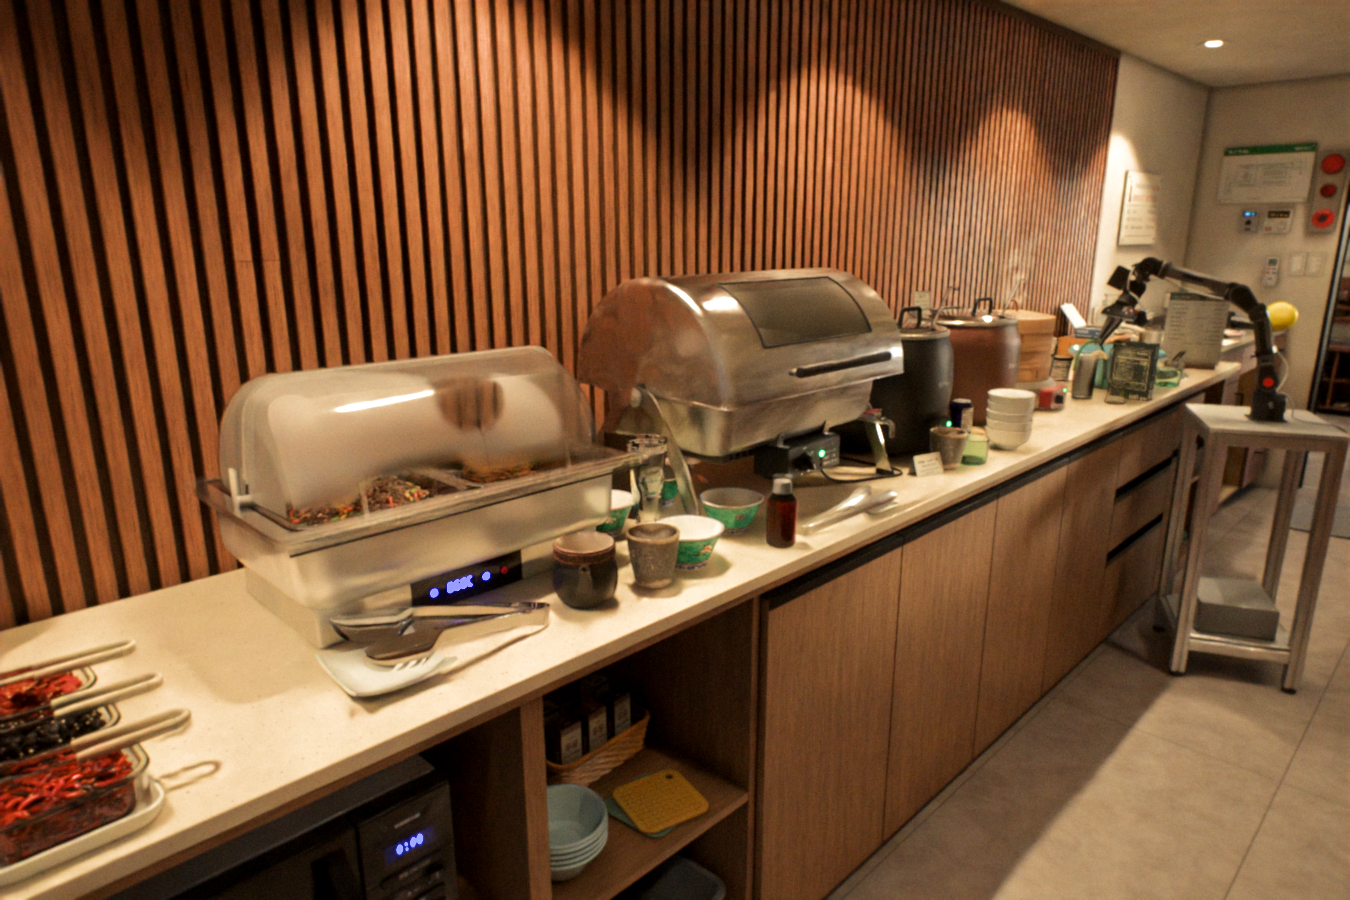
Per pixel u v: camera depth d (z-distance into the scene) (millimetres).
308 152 1395
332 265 1471
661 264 2003
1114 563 2890
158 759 915
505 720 1176
